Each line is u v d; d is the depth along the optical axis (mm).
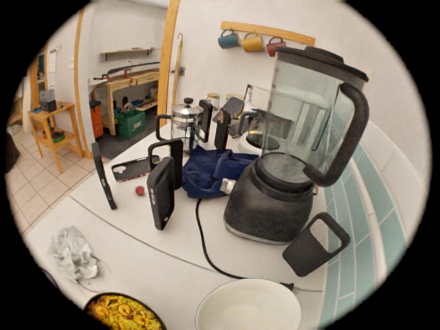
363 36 348
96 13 1388
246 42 754
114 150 2082
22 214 959
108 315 140
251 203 313
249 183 332
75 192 387
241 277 279
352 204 322
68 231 280
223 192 434
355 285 175
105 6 1424
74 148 1893
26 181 1297
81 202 367
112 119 2234
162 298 229
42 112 1263
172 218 388
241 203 325
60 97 1535
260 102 540
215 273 290
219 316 205
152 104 3061
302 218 302
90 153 1818
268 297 227
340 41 601
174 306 219
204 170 531
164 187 344
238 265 309
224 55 895
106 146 2131
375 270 153
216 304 216
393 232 158
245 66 897
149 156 358
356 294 155
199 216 404
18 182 1234
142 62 2873
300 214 299
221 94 1029
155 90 3348
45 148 1871
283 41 753
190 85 1054
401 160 191
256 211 311
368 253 193
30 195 1177
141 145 617
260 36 732
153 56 3066
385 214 197
